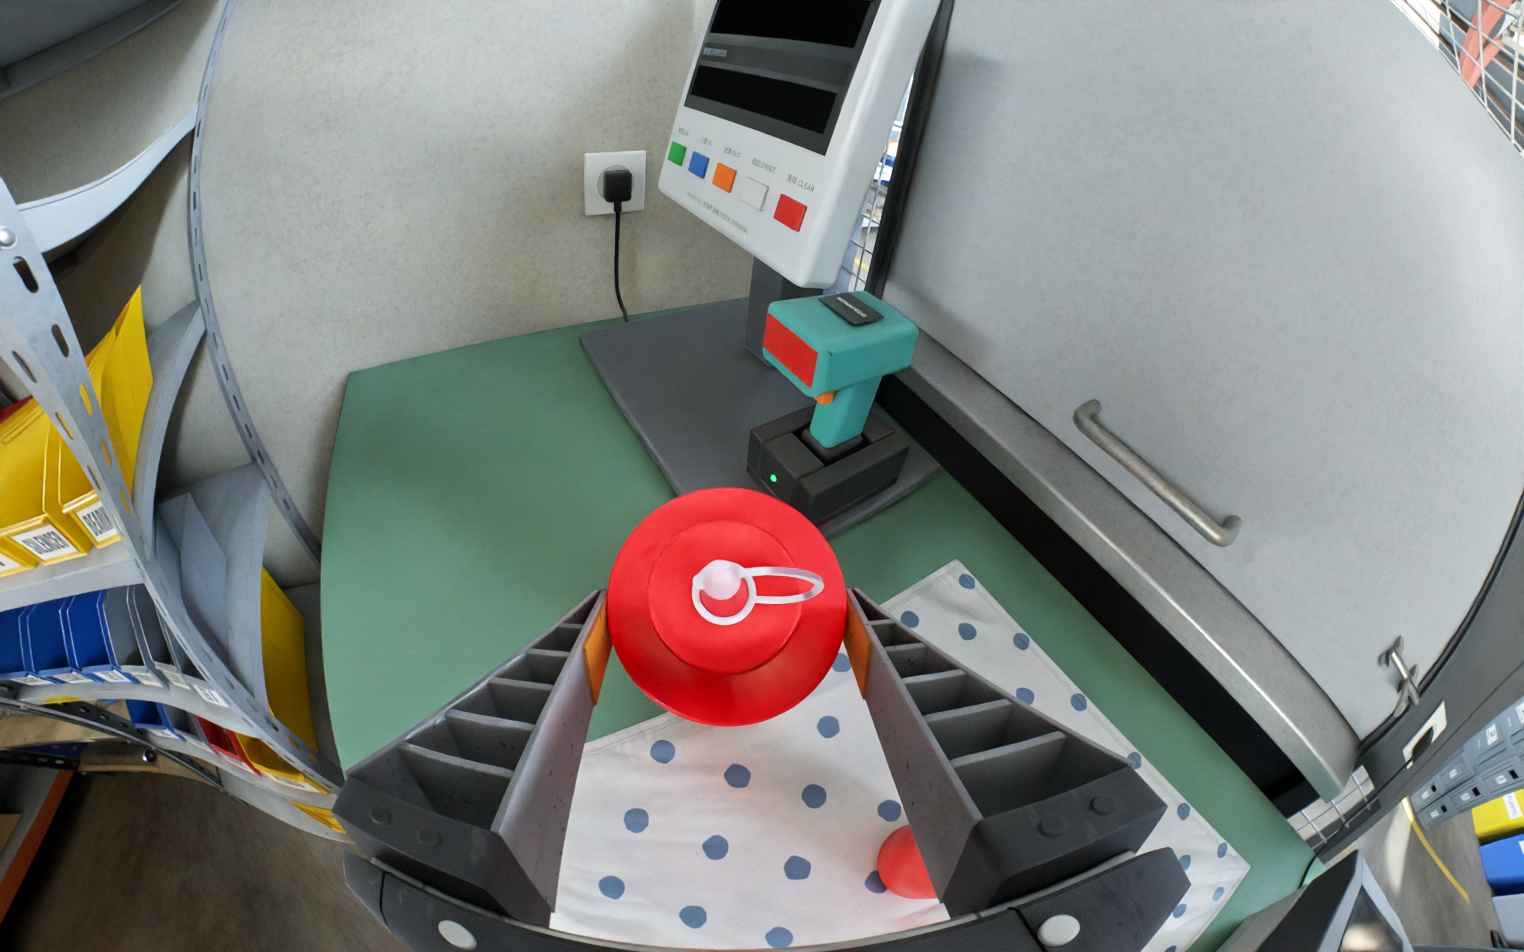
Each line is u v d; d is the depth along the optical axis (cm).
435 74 40.4
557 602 34.3
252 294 35.8
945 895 6.1
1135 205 38.7
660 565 12.5
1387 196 19.0
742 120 43.2
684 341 62.4
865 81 33.2
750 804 25.6
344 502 34.3
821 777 27.8
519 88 47.6
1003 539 48.1
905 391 78.3
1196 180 33.4
